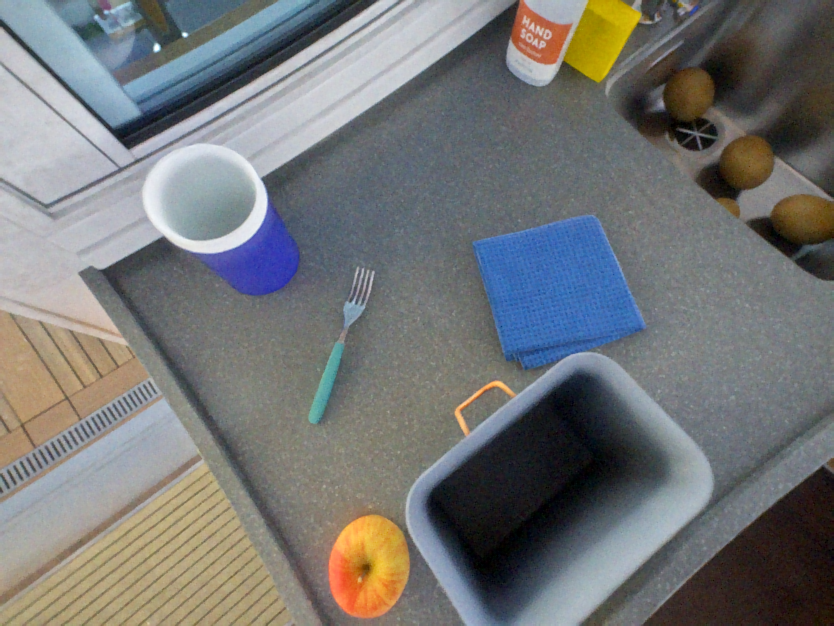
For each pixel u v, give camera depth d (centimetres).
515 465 46.3
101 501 132.2
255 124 48.2
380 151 56.8
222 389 48.8
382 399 48.4
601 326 49.3
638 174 55.6
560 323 49.5
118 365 142.7
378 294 51.7
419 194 55.2
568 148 56.7
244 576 127.1
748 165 70.9
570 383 40.1
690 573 43.0
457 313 51.1
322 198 55.1
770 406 48.3
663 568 43.1
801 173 75.4
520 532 43.2
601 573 32.1
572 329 49.2
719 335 50.3
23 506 132.4
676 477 34.5
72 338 145.0
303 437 47.4
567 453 46.6
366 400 48.4
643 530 32.9
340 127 57.7
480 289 51.8
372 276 51.1
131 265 52.7
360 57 50.4
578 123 57.6
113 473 134.1
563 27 51.4
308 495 45.9
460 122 57.9
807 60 67.6
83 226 45.8
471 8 56.4
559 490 45.4
